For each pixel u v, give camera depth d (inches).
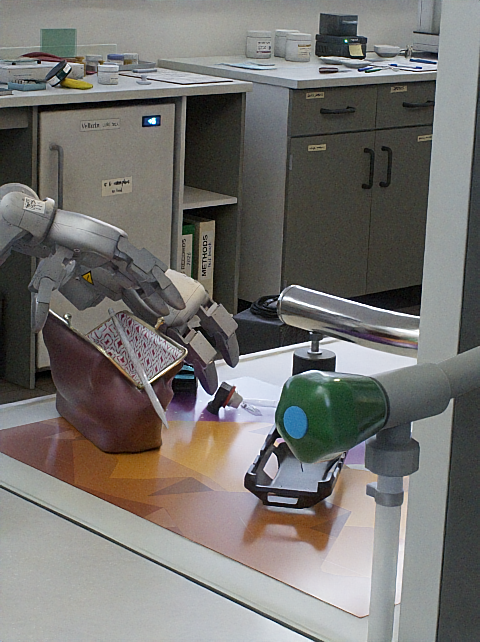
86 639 52.23
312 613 54.93
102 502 64.13
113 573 57.49
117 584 56.59
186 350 69.60
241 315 191.07
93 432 70.33
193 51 243.15
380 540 38.39
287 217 223.23
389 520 38.24
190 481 66.65
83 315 202.84
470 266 46.32
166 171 207.03
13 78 198.62
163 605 55.09
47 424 73.00
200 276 217.88
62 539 60.31
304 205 224.96
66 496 64.60
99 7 229.95
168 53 240.03
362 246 234.62
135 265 70.77
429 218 47.22
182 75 215.28
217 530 61.62
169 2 238.18
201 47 244.03
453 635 48.75
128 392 68.41
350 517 63.47
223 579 57.08
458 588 48.34
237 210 216.74
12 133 194.95
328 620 54.45
